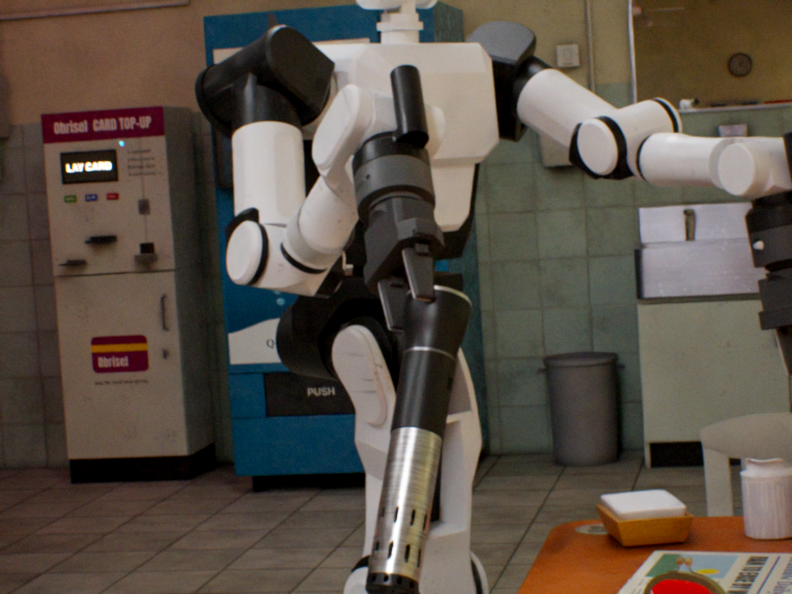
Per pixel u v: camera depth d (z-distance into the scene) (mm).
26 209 7849
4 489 7456
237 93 2334
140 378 7383
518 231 7455
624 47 7310
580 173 7387
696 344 6908
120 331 7382
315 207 2134
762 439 2782
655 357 6941
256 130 2297
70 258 7396
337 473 6891
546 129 2555
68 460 7911
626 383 7425
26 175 7836
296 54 2342
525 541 5844
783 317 2249
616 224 7377
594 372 7120
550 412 7257
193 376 7486
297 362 2660
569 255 7424
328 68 2380
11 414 7943
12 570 5890
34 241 7854
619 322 7409
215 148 6796
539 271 7453
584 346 7444
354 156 2037
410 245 1945
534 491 6689
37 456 7936
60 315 7425
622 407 7436
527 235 7449
